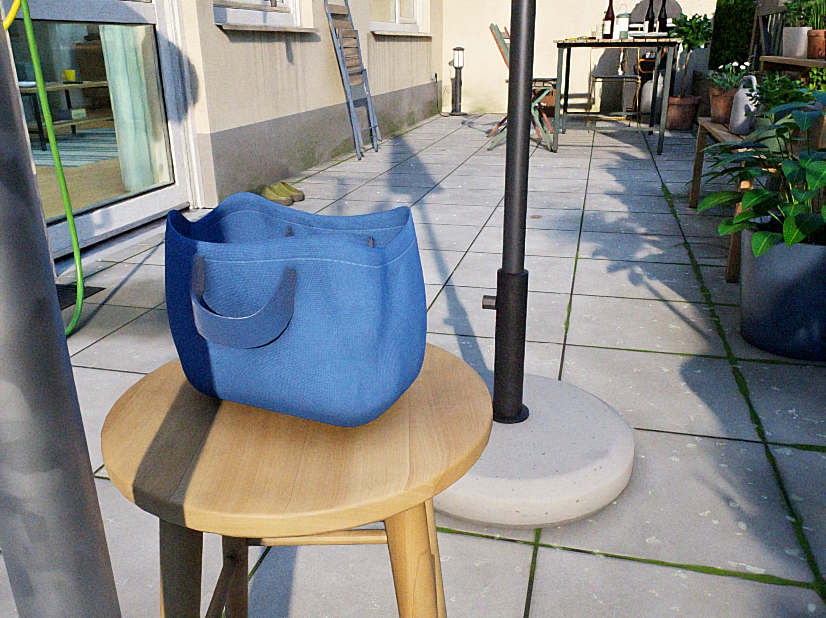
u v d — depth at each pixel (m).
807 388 1.574
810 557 1.061
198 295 0.517
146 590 1.012
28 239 0.267
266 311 0.479
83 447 0.308
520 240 1.178
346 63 4.635
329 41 4.599
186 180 3.333
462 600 0.987
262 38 3.703
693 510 1.170
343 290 0.479
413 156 4.889
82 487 0.308
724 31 7.065
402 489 0.476
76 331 1.940
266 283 0.497
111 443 0.531
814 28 2.514
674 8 6.494
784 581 1.014
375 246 0.587
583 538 1.108
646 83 6.584
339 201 3.512
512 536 1.114
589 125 6.574
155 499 0.472
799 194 1.482
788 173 1.570
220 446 0.523
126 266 2.512
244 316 0.512
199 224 0.583
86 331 1.940
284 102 4.018
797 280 1.638
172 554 0.530
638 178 4.007
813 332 1.671
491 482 1.129
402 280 0.520
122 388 1.613
